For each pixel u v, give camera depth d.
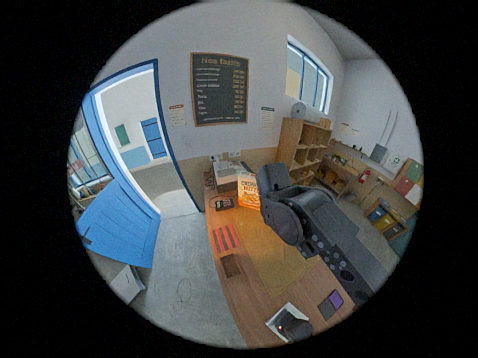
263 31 0.322
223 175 0.740
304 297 0.161
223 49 0.410
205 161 1.043
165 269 0.588
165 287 0.392
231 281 0.269
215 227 0.530
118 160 0.569
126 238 0.412
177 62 0.351
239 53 0.476
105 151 0.338
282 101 0.962
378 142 0.803
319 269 0.264
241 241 0.463
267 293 0.215
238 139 1.061
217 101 0.721
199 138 0.868
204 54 0.390
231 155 1.137
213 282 0.618
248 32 0.319
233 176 0.764
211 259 0.869
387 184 0.641
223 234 0.493
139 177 2.207
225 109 0.798
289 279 0.260
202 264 0.790
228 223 0.563
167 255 0.759
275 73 0.705
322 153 1.570
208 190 0.823
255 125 1.039
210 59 0.441
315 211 0.068
